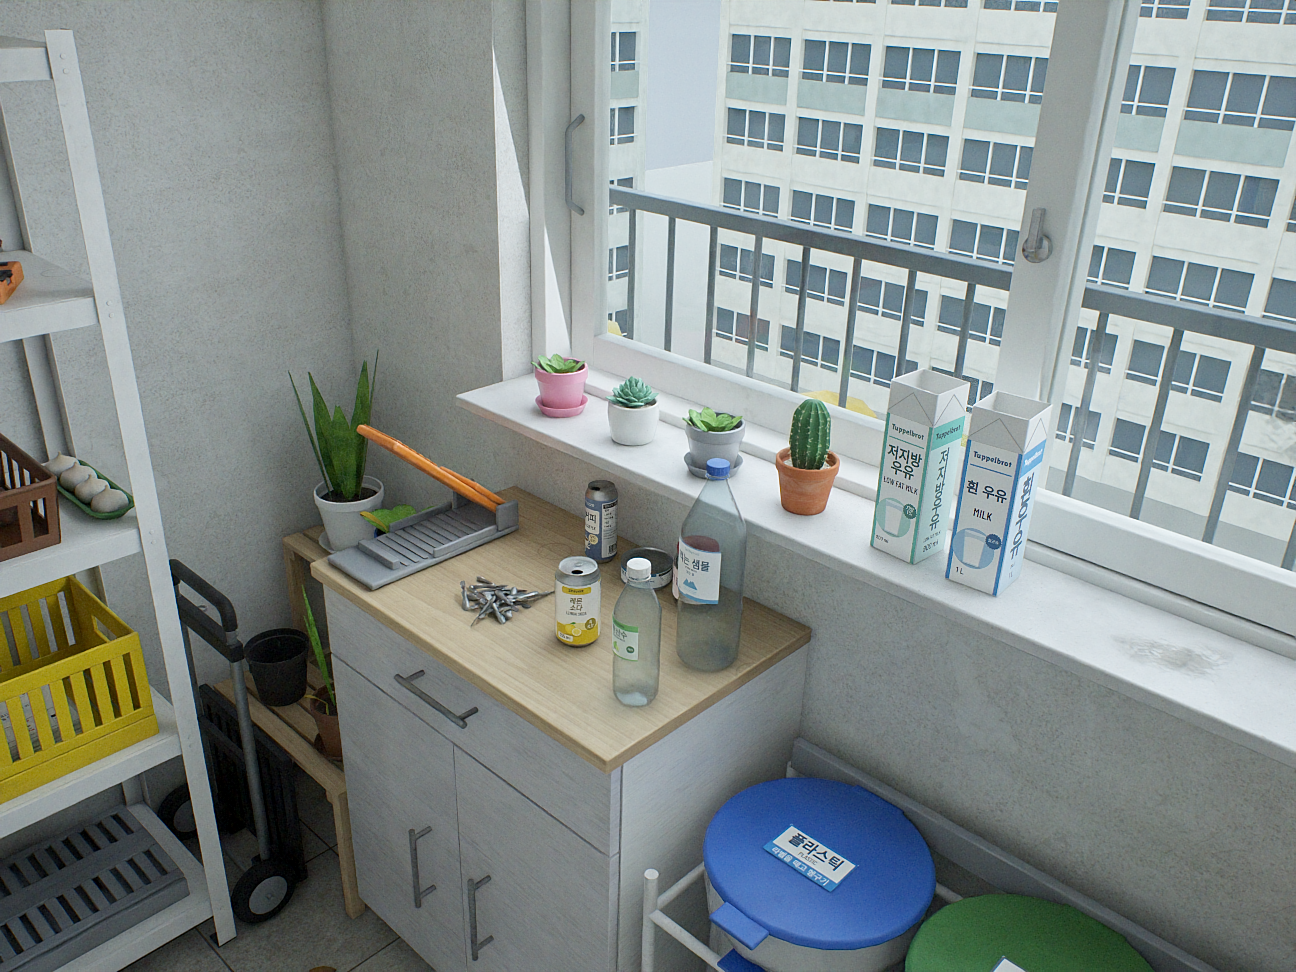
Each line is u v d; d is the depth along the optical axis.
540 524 1.941
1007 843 1.526
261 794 2.119
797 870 1.439
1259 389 1.219
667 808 1.525
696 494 1.602
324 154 2.163
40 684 1.715
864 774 1.601
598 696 1.492
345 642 1.826
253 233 2.107
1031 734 1.446
